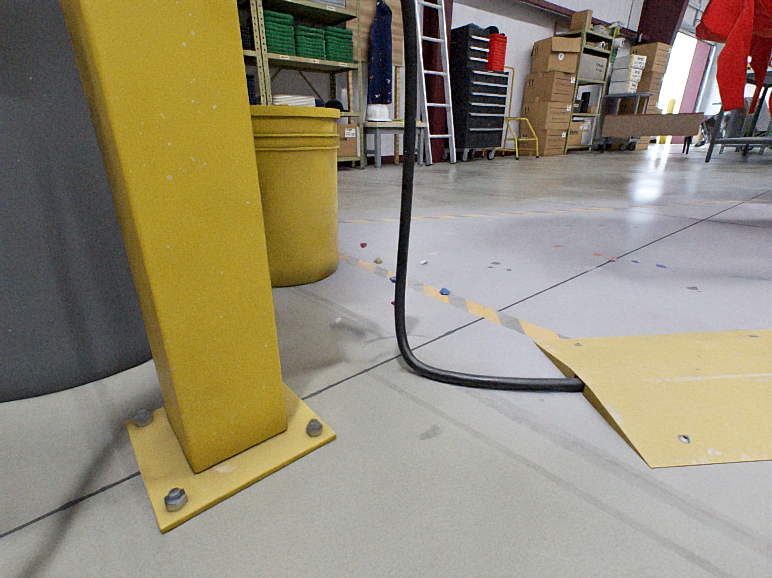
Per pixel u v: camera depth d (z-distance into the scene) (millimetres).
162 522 349
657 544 338
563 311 772
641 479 400
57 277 491
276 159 791
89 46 263
